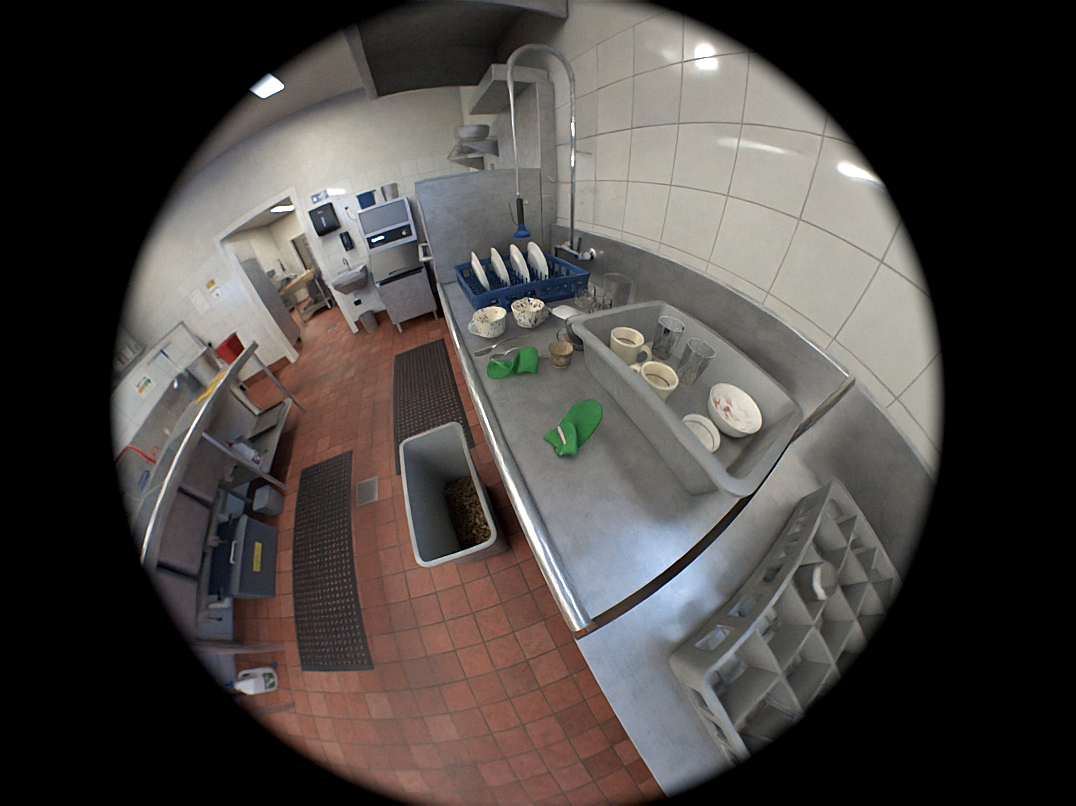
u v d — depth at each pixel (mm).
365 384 1993
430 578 956
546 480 407
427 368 2053
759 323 397
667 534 319
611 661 202
